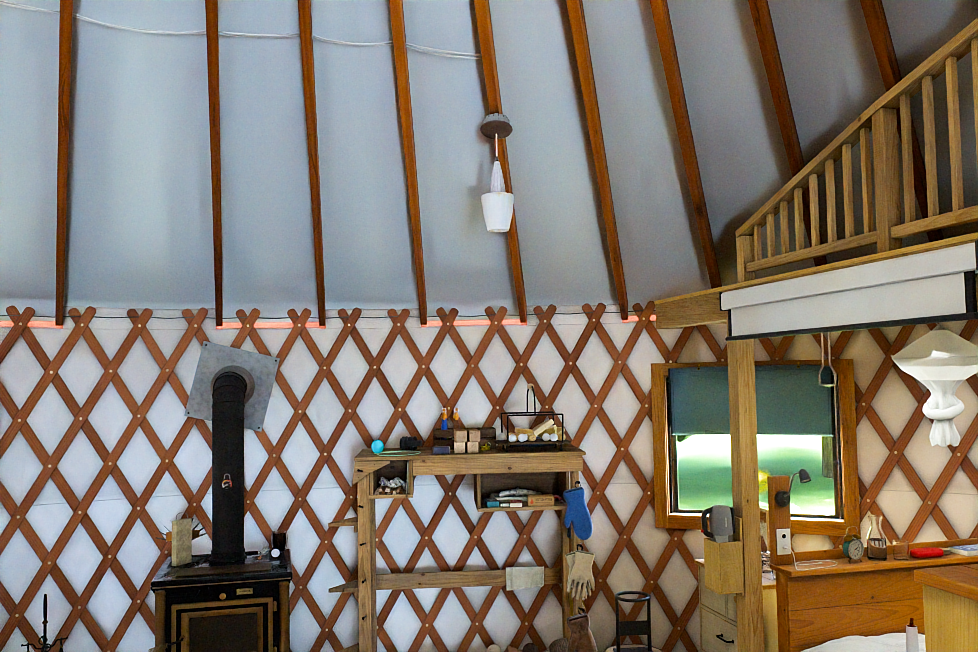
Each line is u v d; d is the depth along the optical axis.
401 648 5.242
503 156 3.785
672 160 3.903
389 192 4.190
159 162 3.797
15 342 4.730
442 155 3.928
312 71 3.276
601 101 3.606
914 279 2.766
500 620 5.262
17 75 3.191
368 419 5.308
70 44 2.994
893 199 3.104
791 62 3.268
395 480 4.674
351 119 3.675
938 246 2.767
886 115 3.119
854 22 3.025
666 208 4.241
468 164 3.990
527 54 3.340
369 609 4.488
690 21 3.135
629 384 5.208
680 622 5.054
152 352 5.002
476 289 5.143
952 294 2.620
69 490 4.784
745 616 3.921
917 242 4.229
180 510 5.028
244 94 3.483
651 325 5.196
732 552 3.899
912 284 2.785
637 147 3.822
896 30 3.037
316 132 3.656
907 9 2.923
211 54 3.141
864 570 3.866
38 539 4.701
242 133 3.701
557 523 5.265
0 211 3.900
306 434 5.245
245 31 3.183
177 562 4.399
